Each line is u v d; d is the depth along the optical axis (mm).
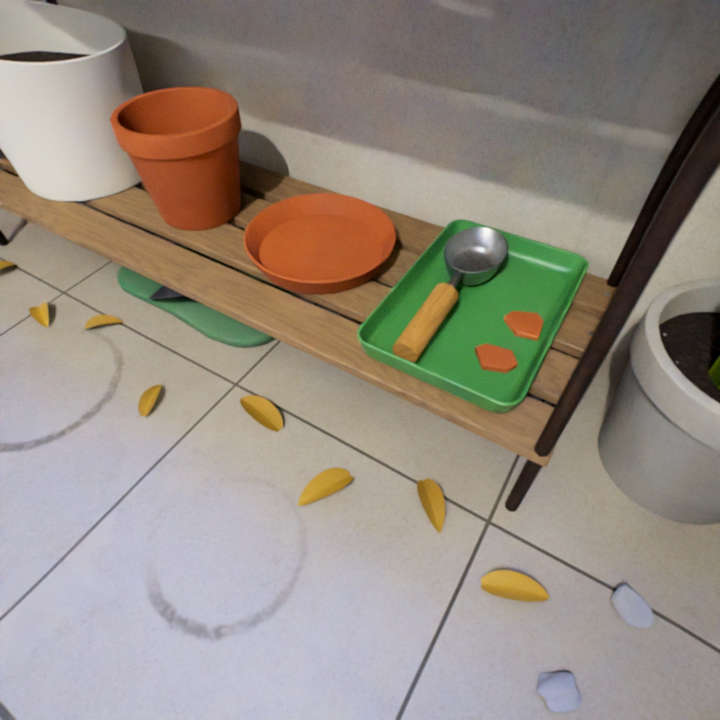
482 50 442
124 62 564
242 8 544
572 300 449
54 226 581
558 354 437
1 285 665
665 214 215
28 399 536
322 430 504
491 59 443
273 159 668
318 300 498
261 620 389
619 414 428
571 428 503
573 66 413
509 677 361
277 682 361
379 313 449
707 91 368
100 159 587
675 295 399
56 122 541
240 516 445
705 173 198
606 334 270
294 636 381
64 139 555
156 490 463
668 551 420
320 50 526
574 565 413
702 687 363
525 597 387
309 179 656
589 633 379
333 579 408
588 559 416
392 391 420
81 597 401
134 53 678
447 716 346
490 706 350
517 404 377
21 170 598
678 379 341
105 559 421
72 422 515
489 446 490
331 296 493
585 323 463
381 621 387
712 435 333
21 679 369
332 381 547
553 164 474
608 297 487
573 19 395
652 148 421
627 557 417
